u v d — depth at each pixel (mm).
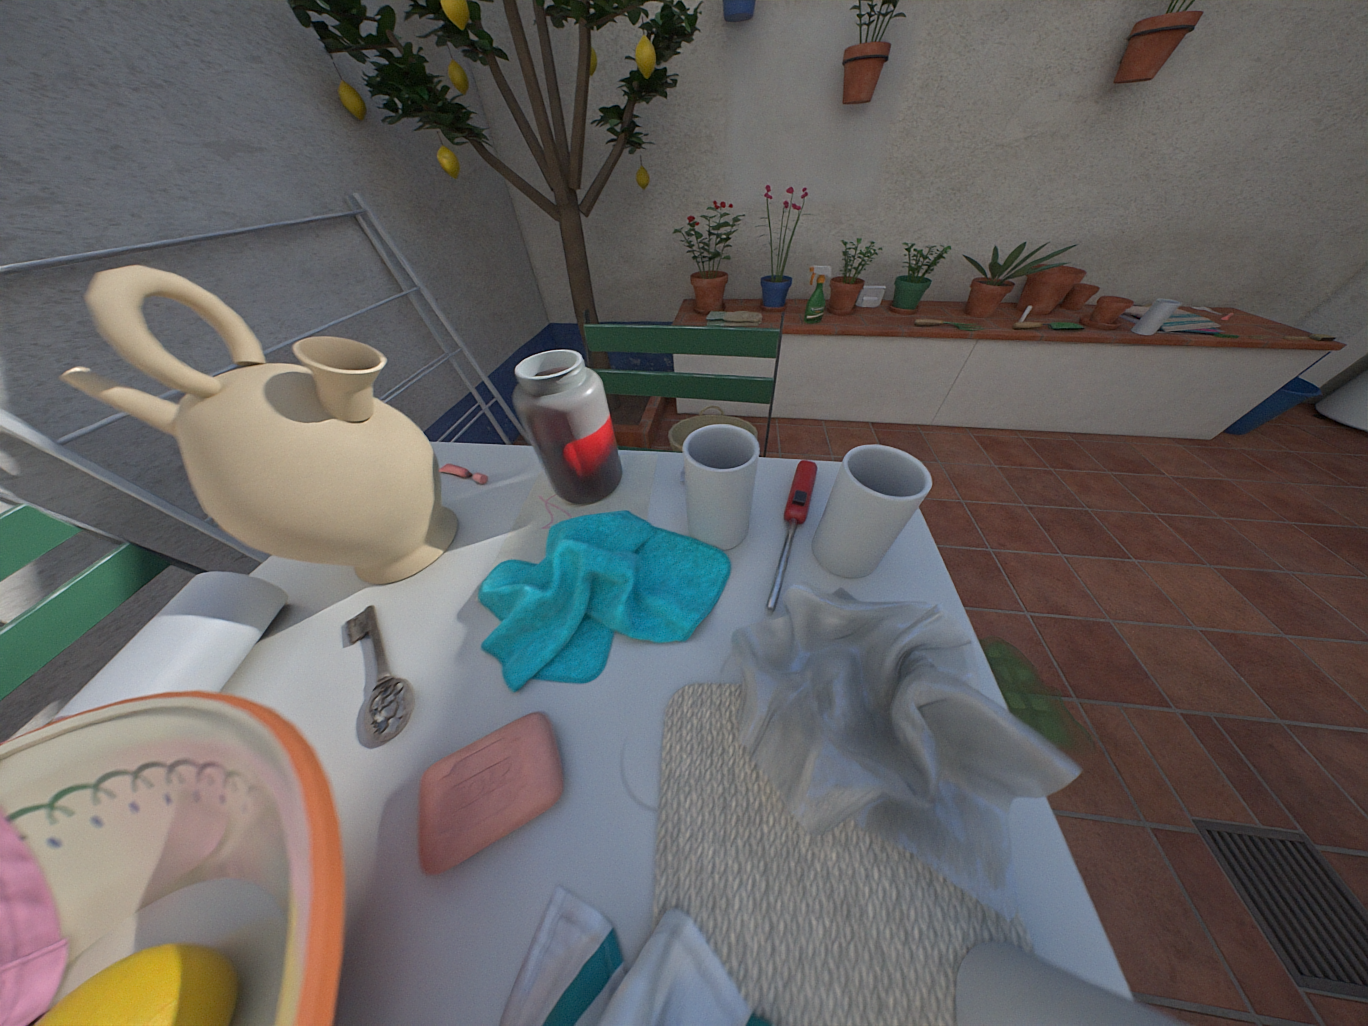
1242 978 522
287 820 150
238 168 698
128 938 177
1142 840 645
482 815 202
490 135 1409
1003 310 1514
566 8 936
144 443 610
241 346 244
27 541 398
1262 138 1102
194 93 626
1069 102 1123
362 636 311
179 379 203
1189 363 1299
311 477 247
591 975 164
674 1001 162
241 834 186
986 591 1051
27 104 471
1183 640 907
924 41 1082
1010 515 1260
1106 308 1293
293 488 242
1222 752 731
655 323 1934
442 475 482
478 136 976
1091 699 826
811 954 171
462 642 308
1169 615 958
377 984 172
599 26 841
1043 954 168
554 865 203
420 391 1202
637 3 748
